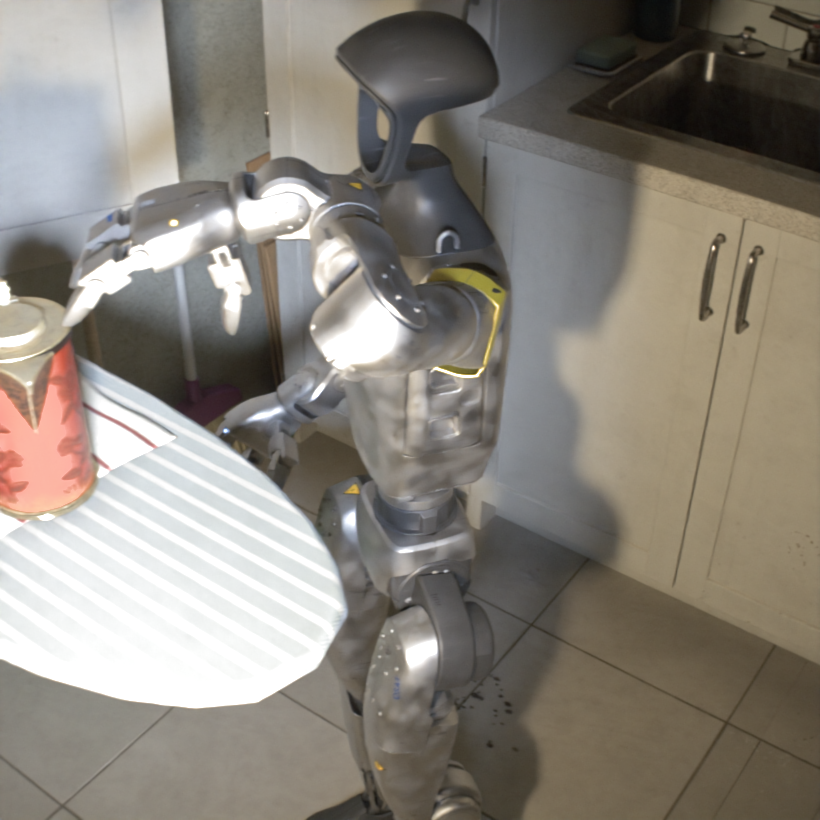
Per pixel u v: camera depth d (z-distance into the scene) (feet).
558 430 7.047
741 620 7.237
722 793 6.295
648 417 6.588
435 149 3.600
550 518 7.420
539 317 6.706
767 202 5.383
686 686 6.906
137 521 3.568
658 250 6.013
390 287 2.728
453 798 4.778
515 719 6.709
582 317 6.522
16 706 6.711
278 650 3.164
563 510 7.353
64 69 5.062
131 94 5.249
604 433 6.842
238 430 4.769
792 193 5.454
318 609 3.288
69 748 6.485
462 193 3.595
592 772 6.414
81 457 3.570
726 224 5.673
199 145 7.431
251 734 6.598
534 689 6.888
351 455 8.614
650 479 6.802
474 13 5.928
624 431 6.743
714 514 6.608
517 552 7.817
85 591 3.327
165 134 5.427
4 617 3.238
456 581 4.299
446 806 4.749
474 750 6.531
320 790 6.304
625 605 7.436
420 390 3.659
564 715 6.734
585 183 6.046
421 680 4.131
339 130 6.908
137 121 5.333
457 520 4.324
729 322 5.937
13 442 3.386
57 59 5.024
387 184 3.469
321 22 6.582
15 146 5.161
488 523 8.042
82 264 3.206
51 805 6.177
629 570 7.609
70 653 3.139
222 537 3.517
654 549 7.016
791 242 5.511
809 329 5.709
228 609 3.282
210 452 3.839
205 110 7.356
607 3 6.876
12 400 3.291
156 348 7.802
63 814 6.134
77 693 6.804
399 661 4.139
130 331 7.533
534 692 6.870
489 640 4.206
